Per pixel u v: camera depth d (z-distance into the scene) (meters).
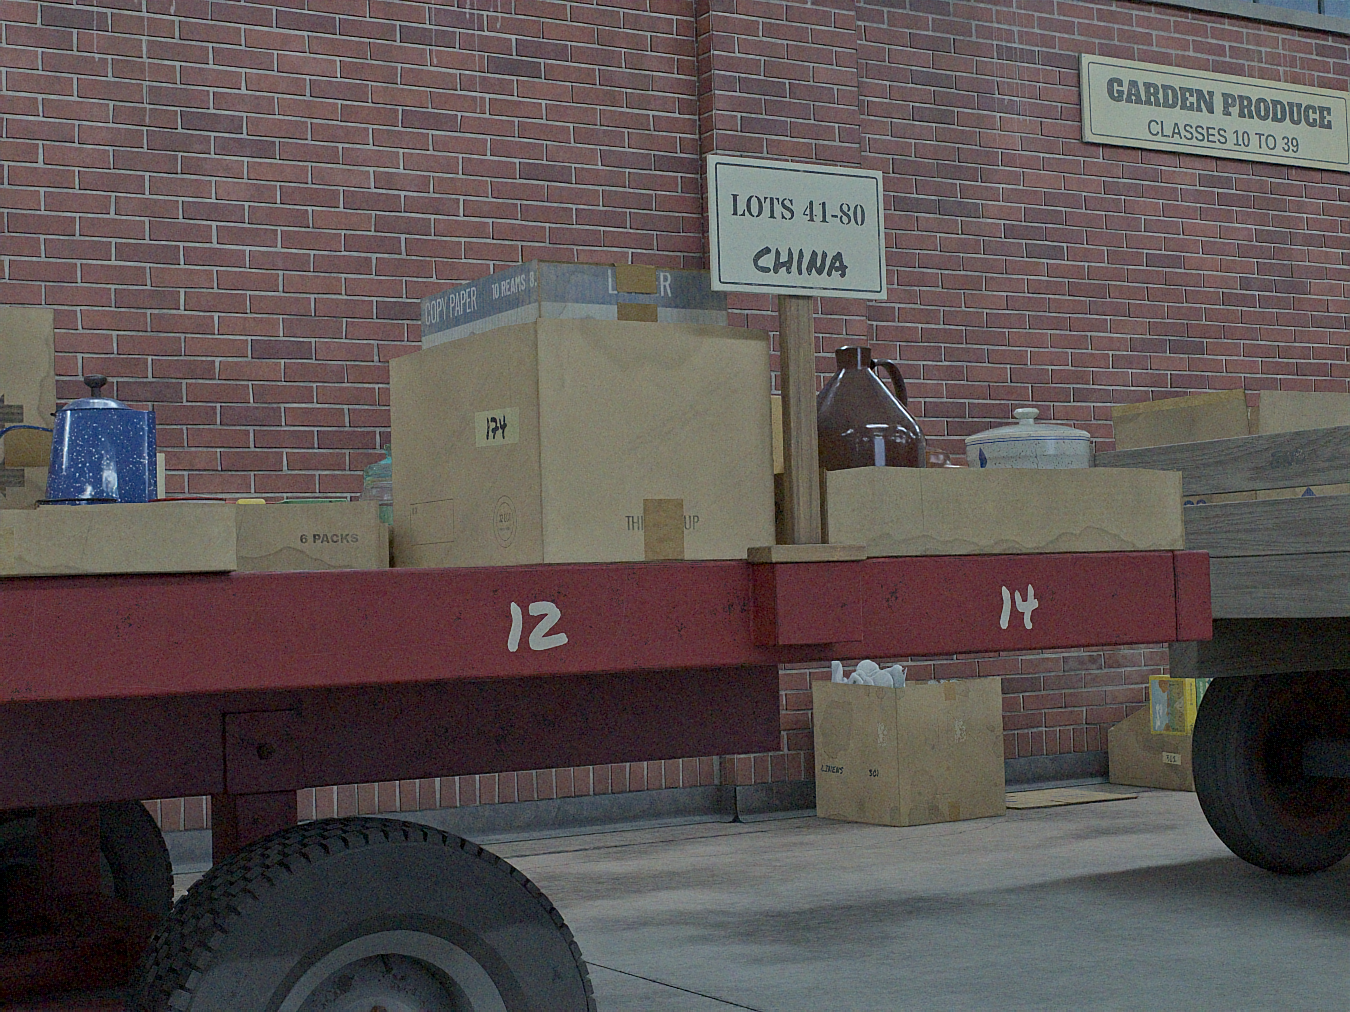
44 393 2.587
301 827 2.278
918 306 7.490
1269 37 8.495
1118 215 8.009
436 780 6.424
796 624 2.126
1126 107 8.035
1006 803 7.085
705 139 7.010
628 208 6.888
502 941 2.267
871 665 6.941
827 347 7.145
